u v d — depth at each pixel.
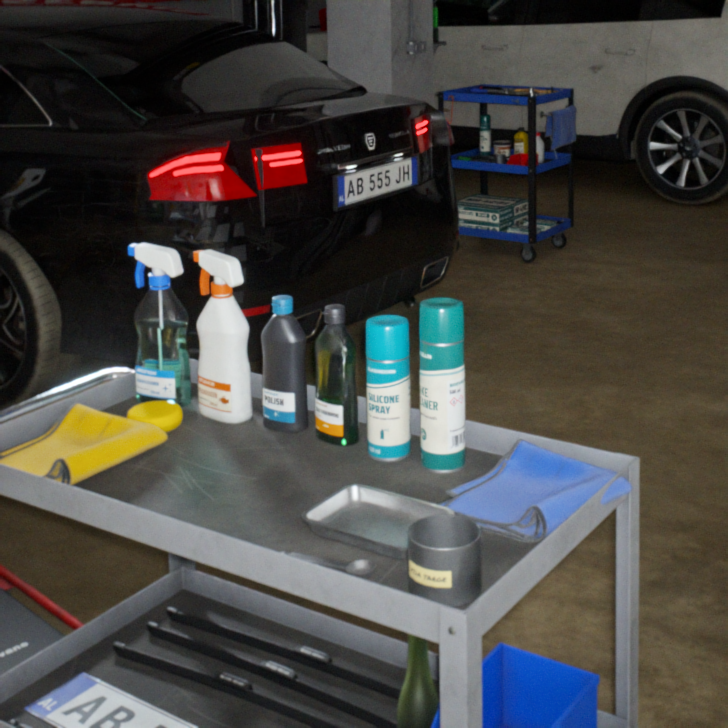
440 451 1.692
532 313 5.525
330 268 4.265
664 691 2.658
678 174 8.137
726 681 2.693
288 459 1.748
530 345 5.065
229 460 1.747
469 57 8.684
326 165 4.290
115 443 1.713
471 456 1.752
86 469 1.656
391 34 7.070
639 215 7.622
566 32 8.336
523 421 4.229
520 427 4.175
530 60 8.421
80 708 1.790
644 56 7.962
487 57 8.605
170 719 1.761
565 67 8.281
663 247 6.766
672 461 3.877
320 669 1.875
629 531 1.629
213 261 1.893
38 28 4.676
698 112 7.815
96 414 1.834
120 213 3.994
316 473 1.699
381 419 1.734
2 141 4.299
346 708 1.770
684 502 3.583
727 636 2.872
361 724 1.748
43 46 4.499
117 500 1.621
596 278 6.122
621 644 1.685
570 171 6.761
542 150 6.707
